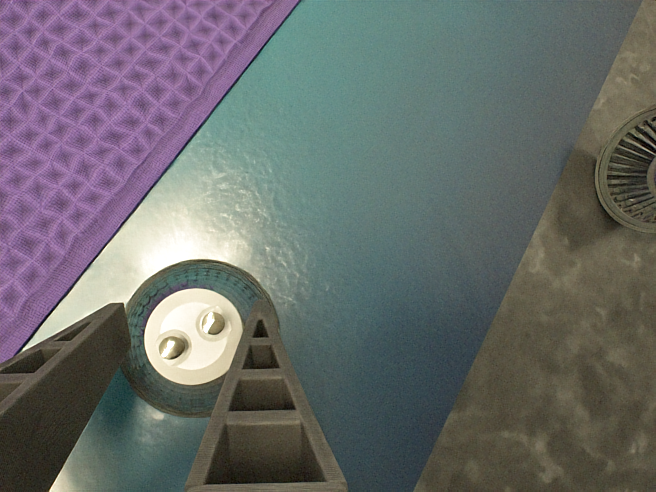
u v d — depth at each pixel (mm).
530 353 183
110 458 144
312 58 184
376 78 189
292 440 81
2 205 148
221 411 82
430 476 166
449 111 194
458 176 189
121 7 168
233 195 167
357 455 160
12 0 160
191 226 162
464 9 205
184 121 166
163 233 160
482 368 178
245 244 165
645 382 192
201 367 110
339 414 161
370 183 180
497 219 189
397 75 191
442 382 172
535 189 196
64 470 141
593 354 189
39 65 158
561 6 218
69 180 154
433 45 198
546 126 203
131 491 143
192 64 170
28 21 160
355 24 191
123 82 164
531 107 203
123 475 144
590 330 191
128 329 134
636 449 186
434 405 170
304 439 78
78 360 107
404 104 190
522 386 180
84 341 110
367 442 162
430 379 171
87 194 154
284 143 175
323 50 186
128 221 158
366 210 178
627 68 222
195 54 171
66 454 102
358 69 188
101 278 153
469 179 190
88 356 111
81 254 150
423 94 193
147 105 164
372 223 177
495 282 184
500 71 203
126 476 144
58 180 153
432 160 188
